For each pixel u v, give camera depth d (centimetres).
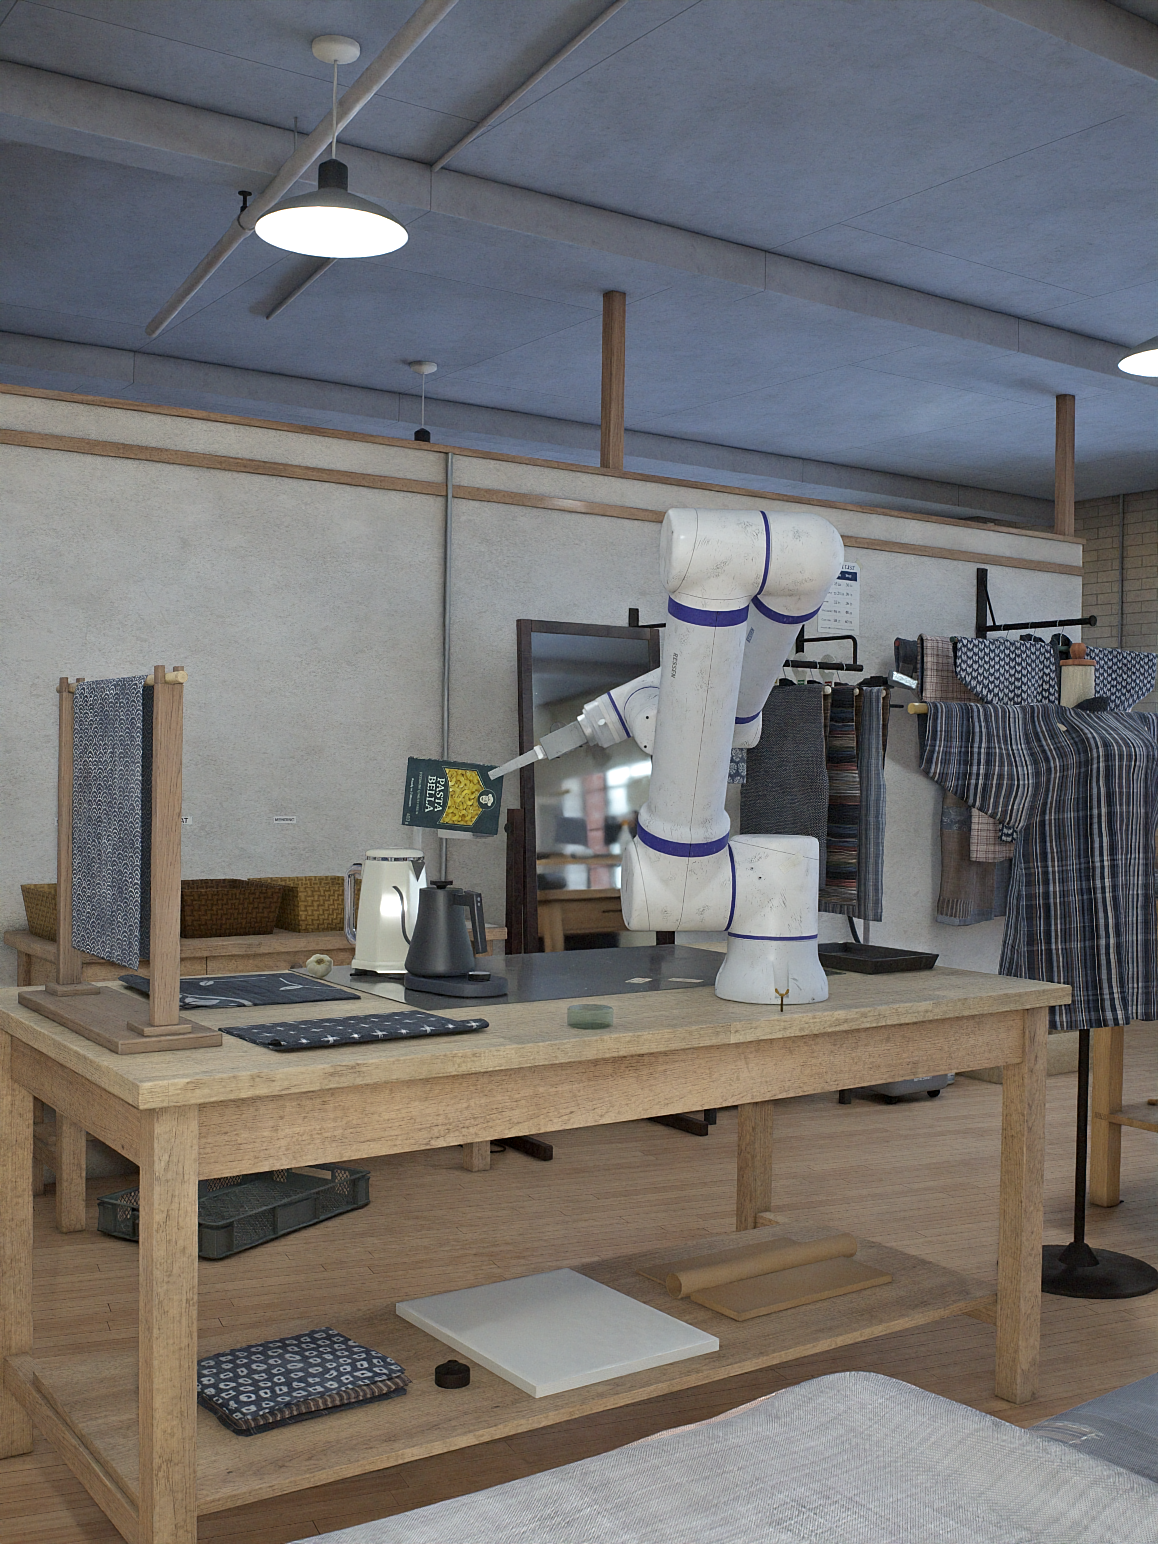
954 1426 62.7
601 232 467.5
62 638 440.9
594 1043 235.8
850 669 569.8
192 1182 203.7
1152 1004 366.5
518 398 717.7
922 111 392.9
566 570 536.7
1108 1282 363.2
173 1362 202.5
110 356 635.2
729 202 460.8
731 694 256.5
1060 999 296.5
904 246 497.0
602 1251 389.2
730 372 663.4
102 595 447.1
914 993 285.5
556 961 322.2
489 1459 270.9
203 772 465.0
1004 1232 299.9
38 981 419.7
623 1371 258.5
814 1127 526.6
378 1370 250.1
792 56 363.5
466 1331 272.0
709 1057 253.6
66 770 256.8
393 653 500.0
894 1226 413.5
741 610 250.2
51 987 254.9
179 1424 203.1
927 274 525.1
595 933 509.0
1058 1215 424.9
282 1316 339.3
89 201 465.8
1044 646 613.2
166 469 457.1
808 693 540.9
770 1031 255.5
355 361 654.2
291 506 479.5
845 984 296.1
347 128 409.8
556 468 533.2
